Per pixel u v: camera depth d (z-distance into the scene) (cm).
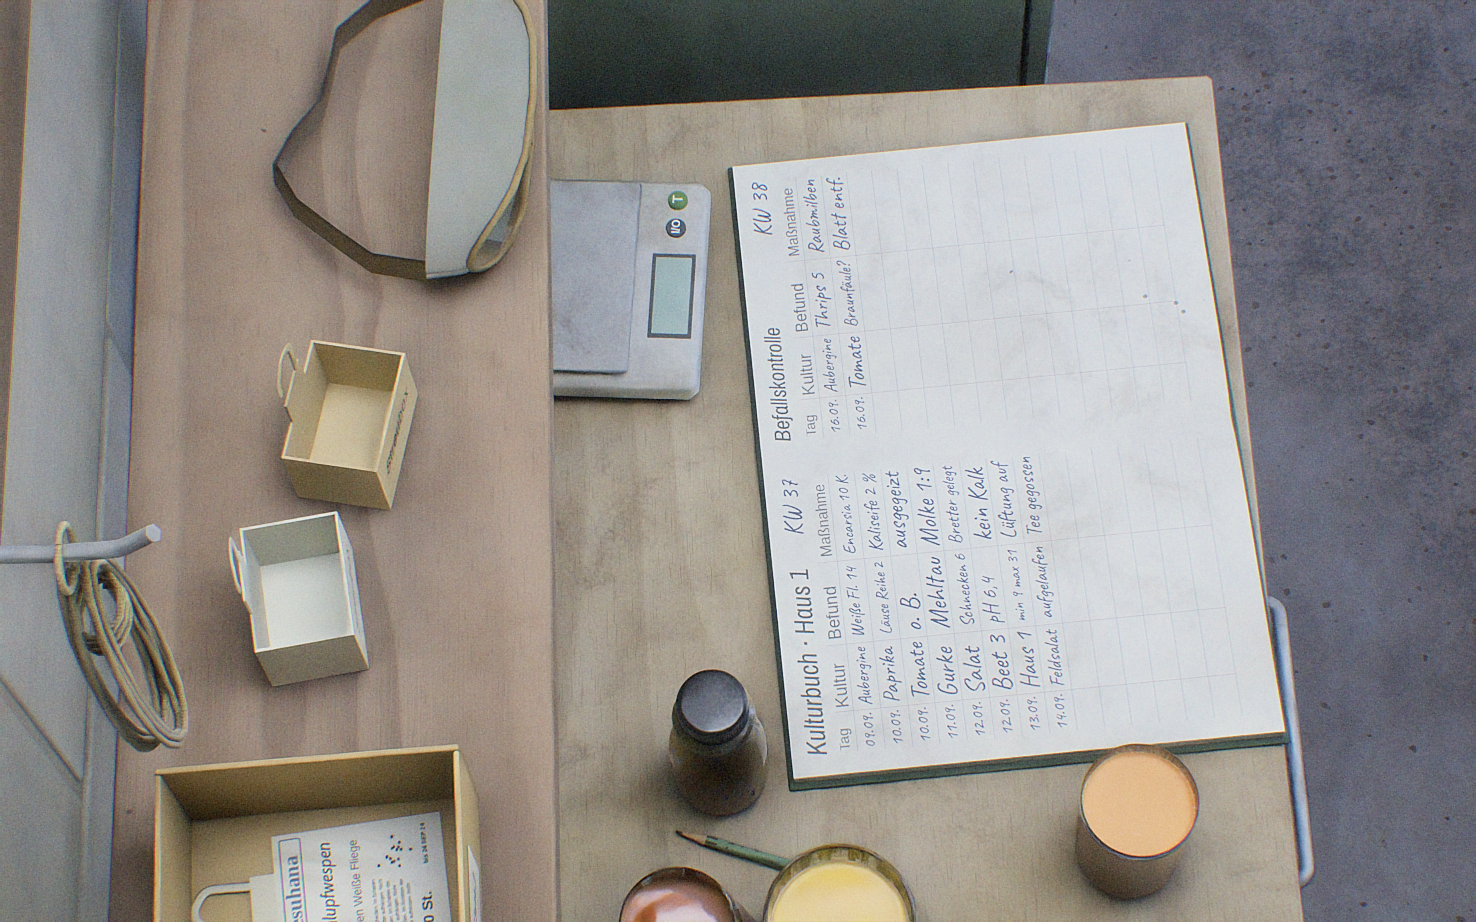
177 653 143.7
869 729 190.4
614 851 189.2
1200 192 205.1
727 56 213.7
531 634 143.5
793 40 212.1
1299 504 289.1
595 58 213.3
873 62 215.2
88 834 150.6
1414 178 301.7
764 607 195.0
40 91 148.8
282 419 148.1
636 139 208.1
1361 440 291.4
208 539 145.9
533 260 150.9
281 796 138.1
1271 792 189.2
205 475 147.1
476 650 143.3
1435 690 281.7
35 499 143.8
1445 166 302.1
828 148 207.3
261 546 143.0
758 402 199.1
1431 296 296.8
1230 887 187.1
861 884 179.5
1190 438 197.5
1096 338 199.9
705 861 188.8
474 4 149.8
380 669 143.1
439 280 150.7
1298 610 285.1
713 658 193.8
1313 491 289.6
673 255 201.7
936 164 205.3
